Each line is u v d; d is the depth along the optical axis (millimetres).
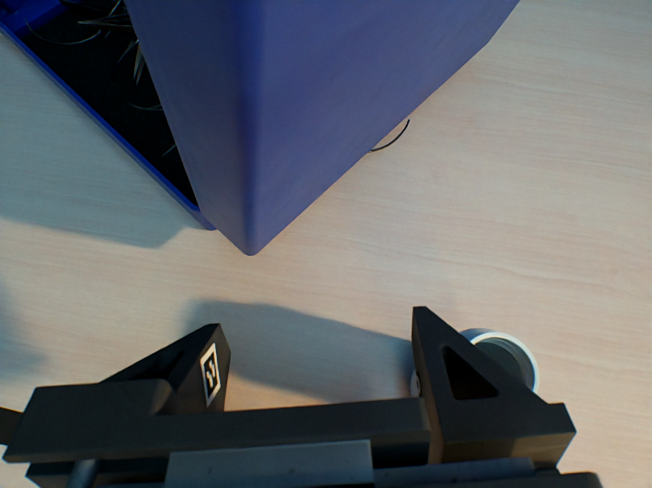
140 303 293
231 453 89
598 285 298
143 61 348
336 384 274
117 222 316
